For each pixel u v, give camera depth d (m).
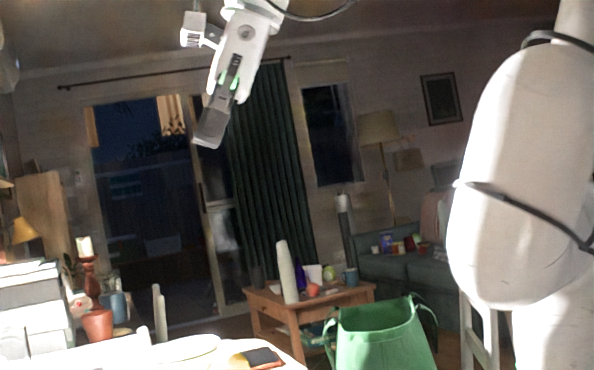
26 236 2.573
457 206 0.494
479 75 6.778
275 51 6.108
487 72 6.811
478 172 0.472
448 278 3.744
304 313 3.554
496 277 0.467
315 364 3.811
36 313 1.553
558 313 0.527
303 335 3.792
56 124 5.468
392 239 4.748
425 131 6.540
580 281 0.527
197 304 6.821
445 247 4.499
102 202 8.796
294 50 6.166
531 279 0.455
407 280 4.292
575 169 0.427
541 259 0.449
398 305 1.623
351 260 5.145
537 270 0.452
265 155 5.926
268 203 5.888
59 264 1.791
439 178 6.500
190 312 6.394
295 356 3.524
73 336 1.667
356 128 6.309
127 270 8.843
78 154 5.514
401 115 6.467
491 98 0.460
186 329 5.567
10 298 1.534
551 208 0.438
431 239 4.903
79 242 1.859
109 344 1.449
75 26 4.411
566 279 0.480
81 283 5.290
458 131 6.659
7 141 4.523
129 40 5.089
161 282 8.976
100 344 1.442
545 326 0.528
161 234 9.017
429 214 4.955
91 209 5.519
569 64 0.425
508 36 6.926
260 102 5.965
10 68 3.588
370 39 6.416
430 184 6.520
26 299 1.547
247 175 5.850
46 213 4.476
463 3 5.861
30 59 5.019
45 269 1.572
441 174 6.517
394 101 6.453
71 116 5.511
